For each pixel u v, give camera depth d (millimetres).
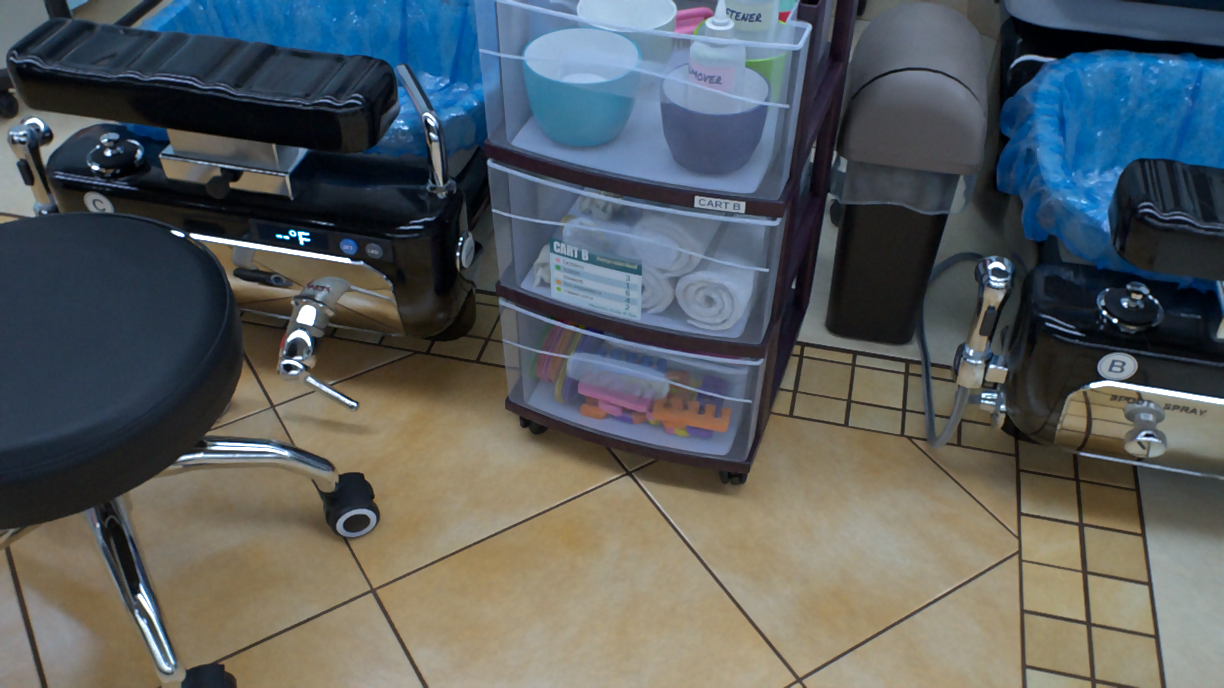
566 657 1257
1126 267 1298
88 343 1048
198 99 1207
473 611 1300
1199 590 1333
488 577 1336
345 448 1486
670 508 1417
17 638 1267
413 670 1243
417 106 1327
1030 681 1241
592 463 1471
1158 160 1109
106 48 1269
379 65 1226
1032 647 1273
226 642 1266
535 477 1452
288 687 1226
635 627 1287
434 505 1416
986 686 1235
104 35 1288
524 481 1447
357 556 1357
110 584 1323
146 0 2142
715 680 1238
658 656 1259
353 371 1594
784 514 1411
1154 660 1262
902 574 1345
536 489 1437
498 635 1277
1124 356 1180
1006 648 1271
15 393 999
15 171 1958
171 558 1351
